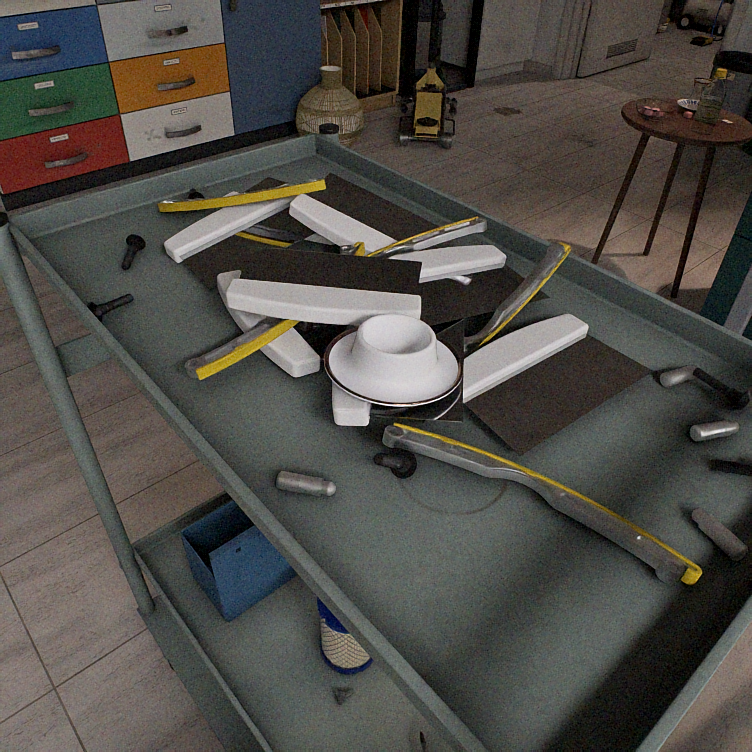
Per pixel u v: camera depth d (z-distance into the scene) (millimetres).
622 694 308
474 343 501
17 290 637
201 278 579
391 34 3262
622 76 4149
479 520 387
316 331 521
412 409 426
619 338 536
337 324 483
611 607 345
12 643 1118
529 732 294
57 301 1947
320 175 777
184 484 1413
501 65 4011
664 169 2921
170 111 2564
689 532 384
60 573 1231
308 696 839
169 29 2360
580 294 587
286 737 799
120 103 2415
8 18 2031
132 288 573
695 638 331
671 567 355
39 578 1220
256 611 931
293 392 472
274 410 456
